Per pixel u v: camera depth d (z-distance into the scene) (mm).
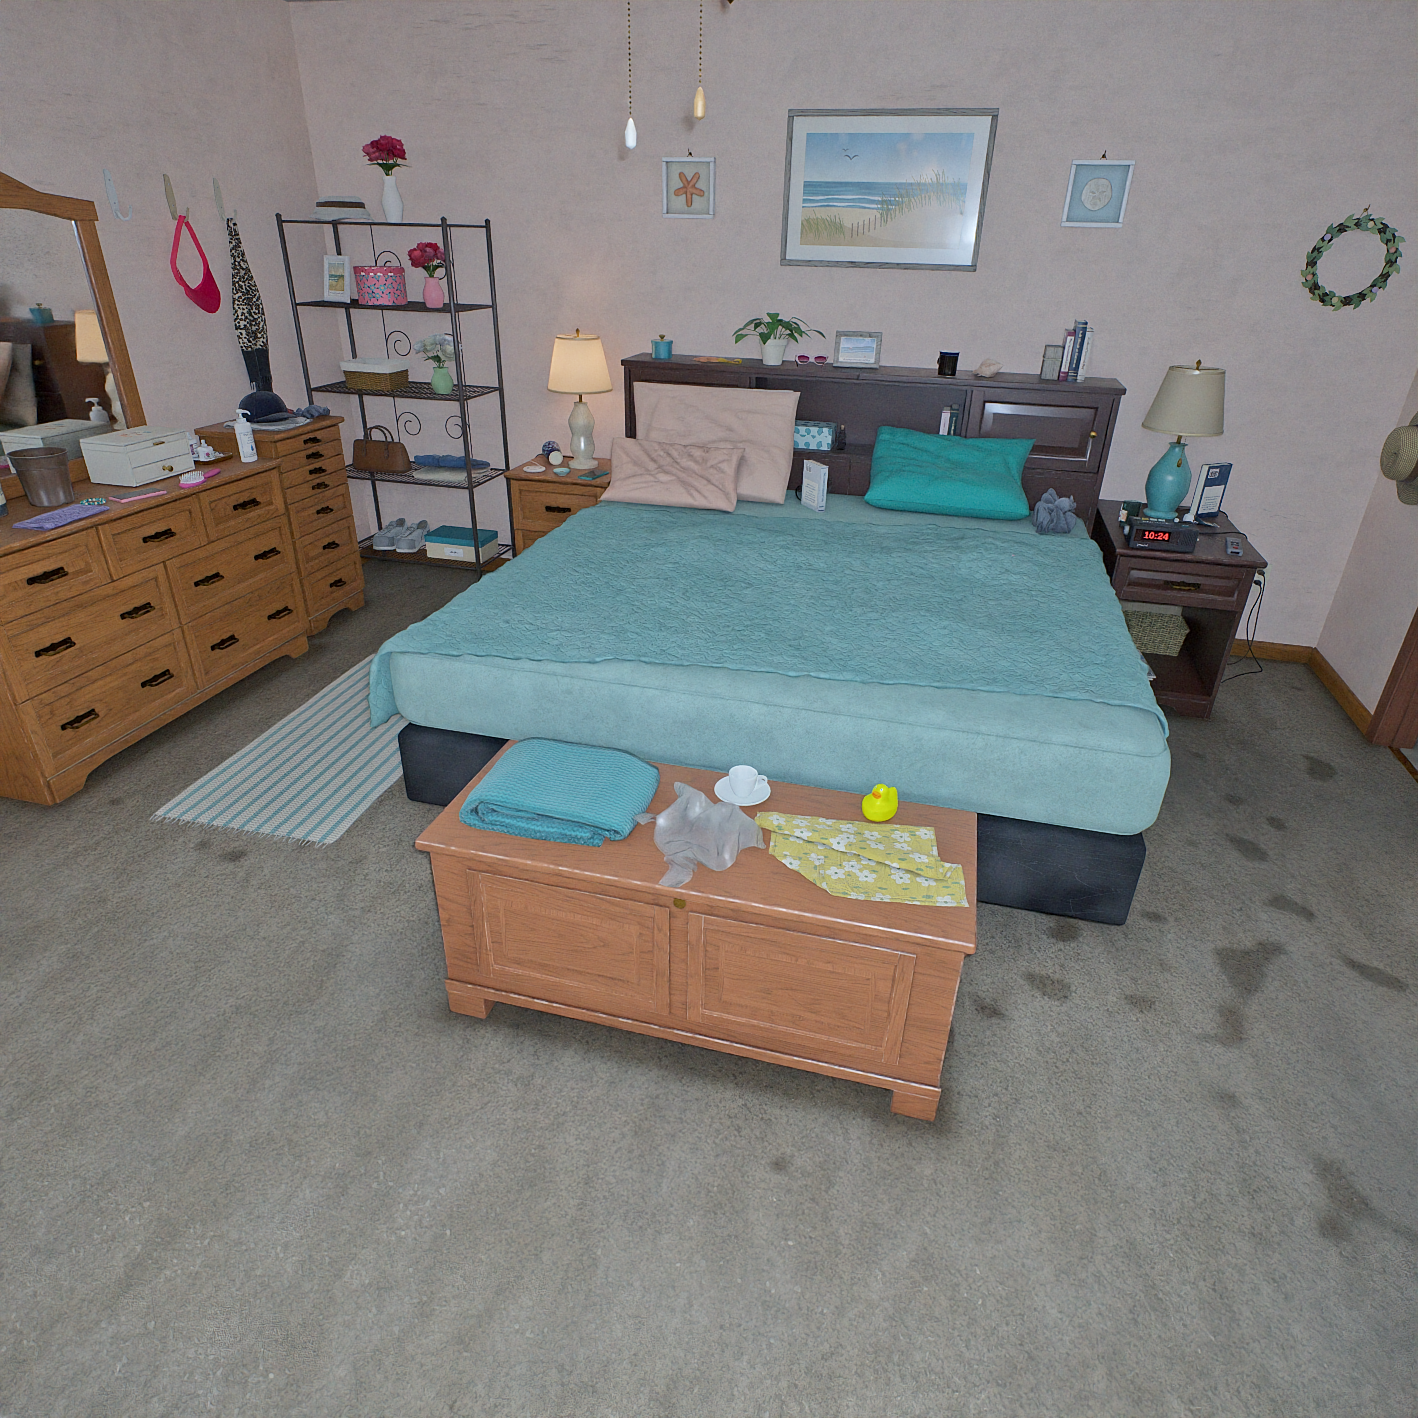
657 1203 1700
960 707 2084
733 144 3663
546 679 2244
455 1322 1507
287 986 2162
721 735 2173
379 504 4829
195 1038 2018
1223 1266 1619
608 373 4051
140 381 3404
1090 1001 2177
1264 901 2525
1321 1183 1767
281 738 3195
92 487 3085
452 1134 1819
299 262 4121
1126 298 3557
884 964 1719
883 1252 1627
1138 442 3773
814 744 2119
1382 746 3330
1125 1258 1627
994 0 3254
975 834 1918
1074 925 2419
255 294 3789
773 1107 1893
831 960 1748
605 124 3748
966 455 3551
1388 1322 1540
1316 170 3238
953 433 3762
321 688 3553
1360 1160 1813
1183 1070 2001
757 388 3852
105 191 3164
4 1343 1464
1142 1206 1716
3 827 2699
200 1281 1556
